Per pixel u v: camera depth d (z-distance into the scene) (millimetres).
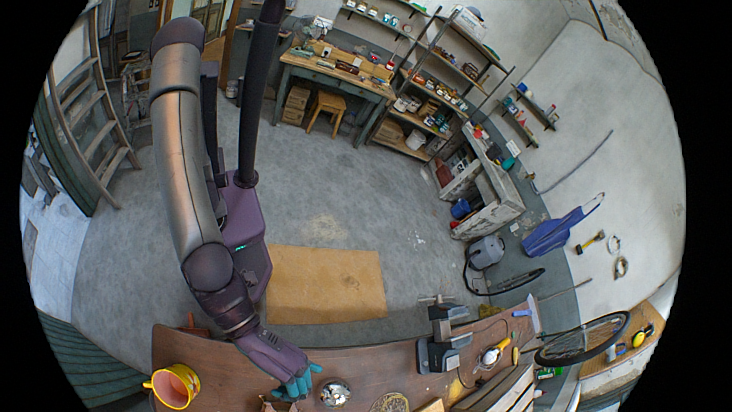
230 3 2334
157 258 915
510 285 1805
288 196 1643
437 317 517
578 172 1203
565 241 1254
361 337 1268
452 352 454
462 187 2383
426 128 2290
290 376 191
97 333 340
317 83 2136
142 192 1032
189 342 290
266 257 1073
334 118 2547
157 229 999
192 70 177
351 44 1752
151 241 937
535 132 1738
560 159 1423
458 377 491
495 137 2344
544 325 1232
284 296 1216
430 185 2655
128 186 970
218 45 2622
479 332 633
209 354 299
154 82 142
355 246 1664
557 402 270
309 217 1626
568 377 395
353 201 1914
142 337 596
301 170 1847
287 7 1225
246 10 1239
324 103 1884
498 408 303
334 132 2215
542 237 1527
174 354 253
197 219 198
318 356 407
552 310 1213
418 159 2893
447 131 2637
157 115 156
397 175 2435
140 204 988
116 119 648
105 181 665
